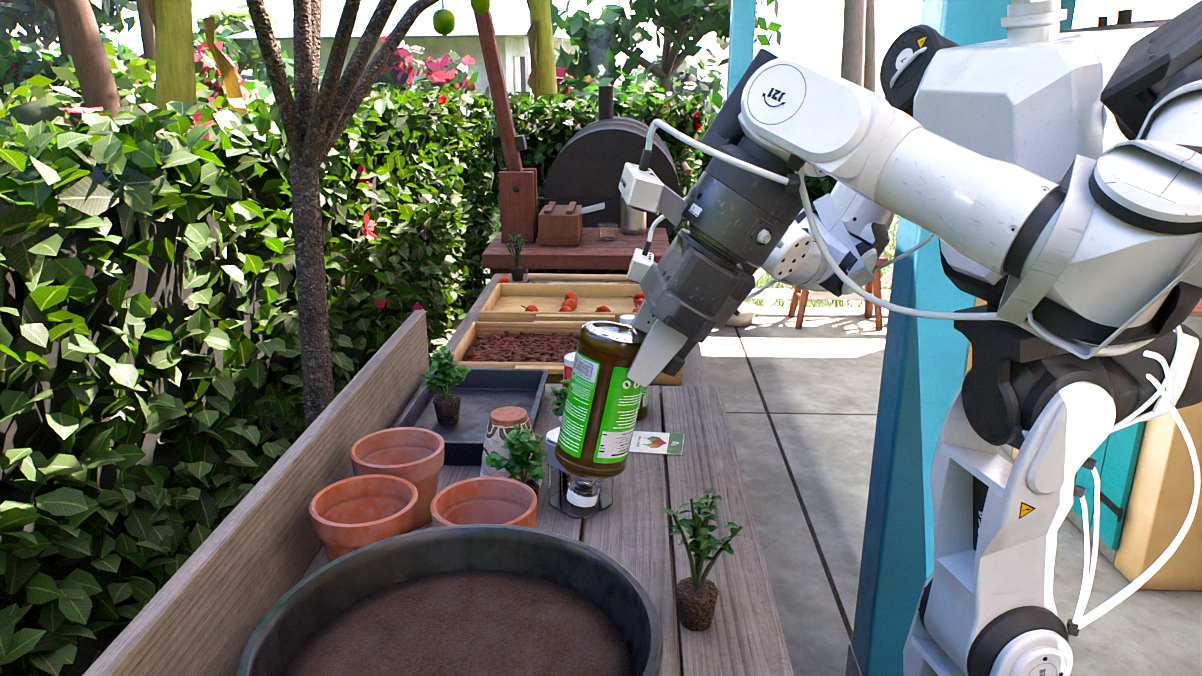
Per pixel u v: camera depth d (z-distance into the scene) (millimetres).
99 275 1640
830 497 2782
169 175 1851
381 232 3292
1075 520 2602
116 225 1721
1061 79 797
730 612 892
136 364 1765
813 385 3756
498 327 2025
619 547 1014
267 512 862
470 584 785
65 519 1550
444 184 4332
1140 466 2272
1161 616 2177
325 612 736
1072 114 800
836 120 618
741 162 644
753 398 3613
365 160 2832
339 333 2977
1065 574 2357
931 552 1635
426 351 1514
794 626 2143
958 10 1330
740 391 3691
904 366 1521
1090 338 592
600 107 3956
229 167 2015
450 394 1359
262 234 2201
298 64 1455
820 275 1154
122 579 1656
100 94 8284
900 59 1109
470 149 4950
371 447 1087
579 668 679
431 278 4074
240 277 1989
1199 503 2195
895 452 1573
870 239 1176
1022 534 1037
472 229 4961
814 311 4885
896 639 1701
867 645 1719
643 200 667
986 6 1326
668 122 4801
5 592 1373
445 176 4430
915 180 607
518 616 740
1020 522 1012
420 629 723
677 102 4804
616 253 2791
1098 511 1014
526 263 2788
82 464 1515
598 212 3425
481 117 4966
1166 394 1003
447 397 1346
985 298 1007
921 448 1567
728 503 1114
